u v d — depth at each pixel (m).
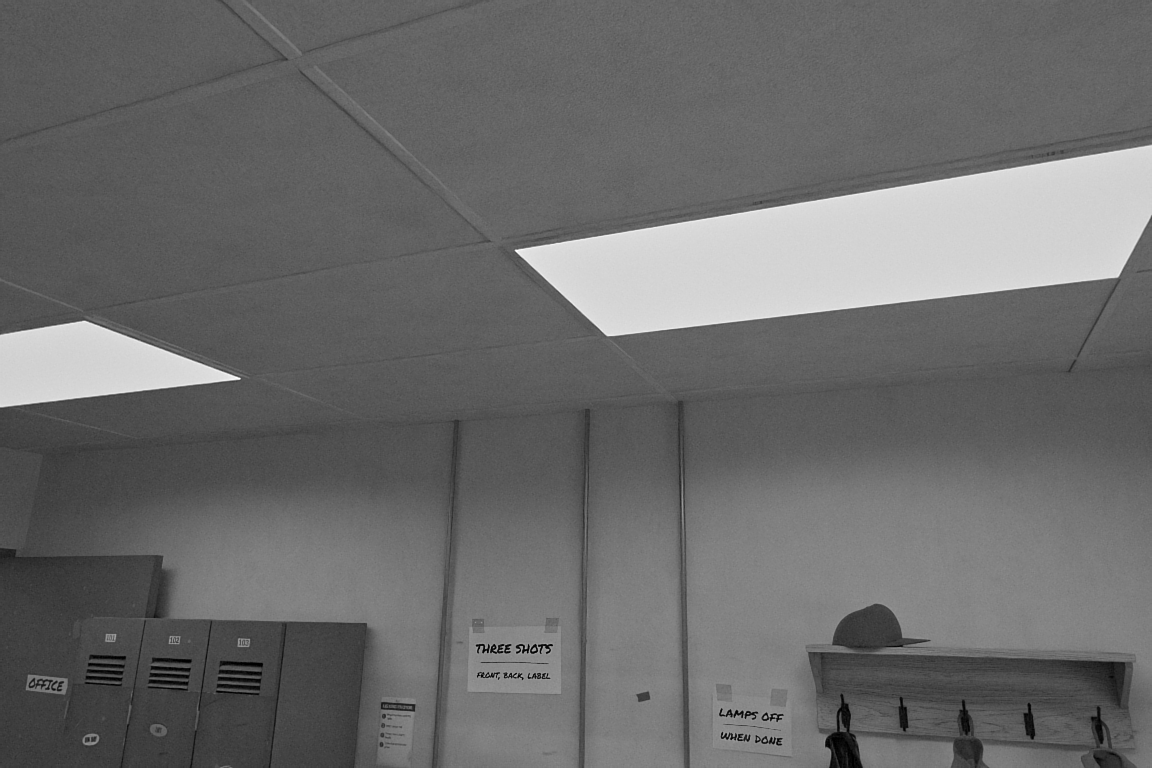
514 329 2.209
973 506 2.458
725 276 1.812
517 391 2.800
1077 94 1.199
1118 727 2.167
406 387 2.781
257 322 2.198
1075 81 1.171
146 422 3.368
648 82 1.193
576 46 1.122
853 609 2.506
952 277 1.792
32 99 1.263
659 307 1.997
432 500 3.179
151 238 1.721
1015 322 2.082
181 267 1.861
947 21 1.061
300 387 2.808
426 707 2.951
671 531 2.787
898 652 2.250
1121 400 2.387
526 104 1.249
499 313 2.097
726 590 2.664
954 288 1.849
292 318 2.163
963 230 1.581
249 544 3.460
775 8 1.045
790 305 1.967
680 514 2.764
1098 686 2.208
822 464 2.658
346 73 1.187
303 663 2.780
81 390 2.852
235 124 1.316
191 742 2.717
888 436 2.605
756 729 2.515
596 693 2.733
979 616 2.374
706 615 2.667
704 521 2.754
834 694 2.445
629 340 2.275
